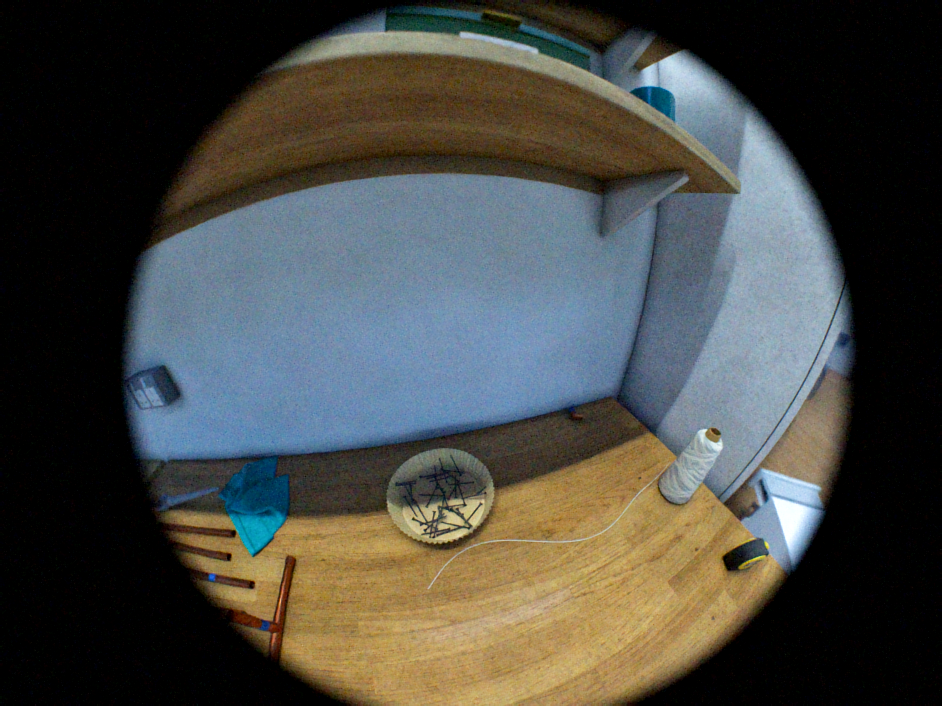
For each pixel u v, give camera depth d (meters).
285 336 0.343
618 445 0.512
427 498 0.405
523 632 0.201
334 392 0.425
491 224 0.372
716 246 0.326
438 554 0.309
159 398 0.229
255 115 0.084
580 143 0.227
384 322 0.398
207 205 0.185
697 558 0.242
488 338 0.476
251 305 0.295
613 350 0.605
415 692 0.122
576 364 0.583
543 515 0.374
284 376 0.373
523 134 0.221
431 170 0.301
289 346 0.354
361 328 0.389
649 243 0.479
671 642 0.144
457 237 0.368
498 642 0.190
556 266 0.444
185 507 0.235
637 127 0.155
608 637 0.177
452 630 0.204
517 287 0.442
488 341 0.479
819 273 0.148
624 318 0.564
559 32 0.193
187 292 0.226
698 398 0.428
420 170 0.296
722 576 0.198
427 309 0.412
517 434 0.564
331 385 0.416
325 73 0.075
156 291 0.188
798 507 0.399
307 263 0.306
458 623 0.213
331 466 0.445
